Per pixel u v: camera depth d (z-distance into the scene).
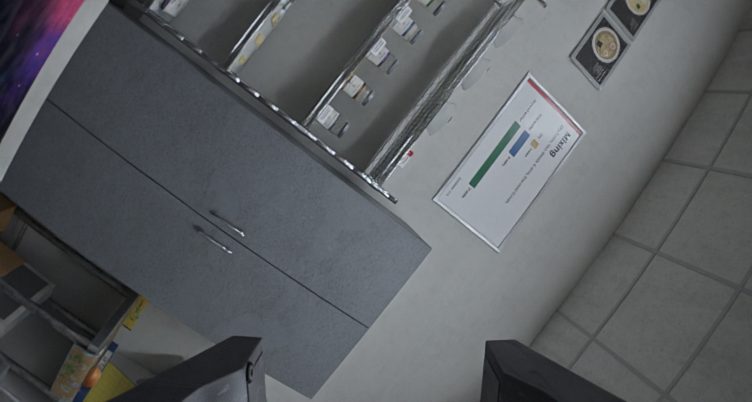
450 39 2.301
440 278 2.567
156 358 2.343
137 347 2.309
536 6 2.350
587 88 2.509
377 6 2.196
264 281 1.888
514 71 2.403
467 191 2.486
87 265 2.023
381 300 2.007
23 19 0.331
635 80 2.564
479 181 2.488
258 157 1.781
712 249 2.036
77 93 1.580
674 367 1.854
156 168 1.707
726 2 2.596
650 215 2.558
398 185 2.409
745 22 2.644
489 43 1.969
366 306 2.000
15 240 2.055
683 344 1.884
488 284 2.637
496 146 2.466
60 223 1.665
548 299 2.748
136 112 1.647
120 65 1.596
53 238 1.964
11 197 1.597
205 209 1.780
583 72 2.467
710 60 2.655
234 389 0.102
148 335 2.308
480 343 2.714
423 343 2.635
